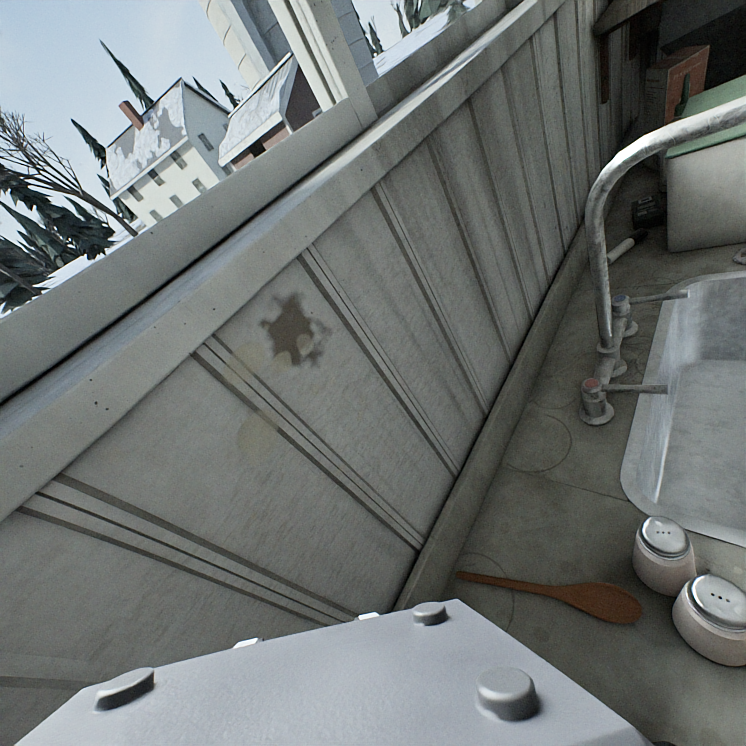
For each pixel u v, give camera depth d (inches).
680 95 34.48
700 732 13.04
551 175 27.19
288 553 12.78
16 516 7.62
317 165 16.62
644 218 32.89
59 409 7.58
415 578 17.78
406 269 15.95
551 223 28.51
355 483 14.71
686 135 13.75
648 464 22.15
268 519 12.03
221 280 9.71
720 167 24.27
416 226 16.15
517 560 19.22
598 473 20.34
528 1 25.15
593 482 20.13
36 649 8.15
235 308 10.07
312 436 12.85
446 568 19.80
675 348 27.98
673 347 27.07
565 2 25.51
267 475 11.83
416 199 15.96
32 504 7.64
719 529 16.23
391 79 21.03
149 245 12.09
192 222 12.97
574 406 24.07
